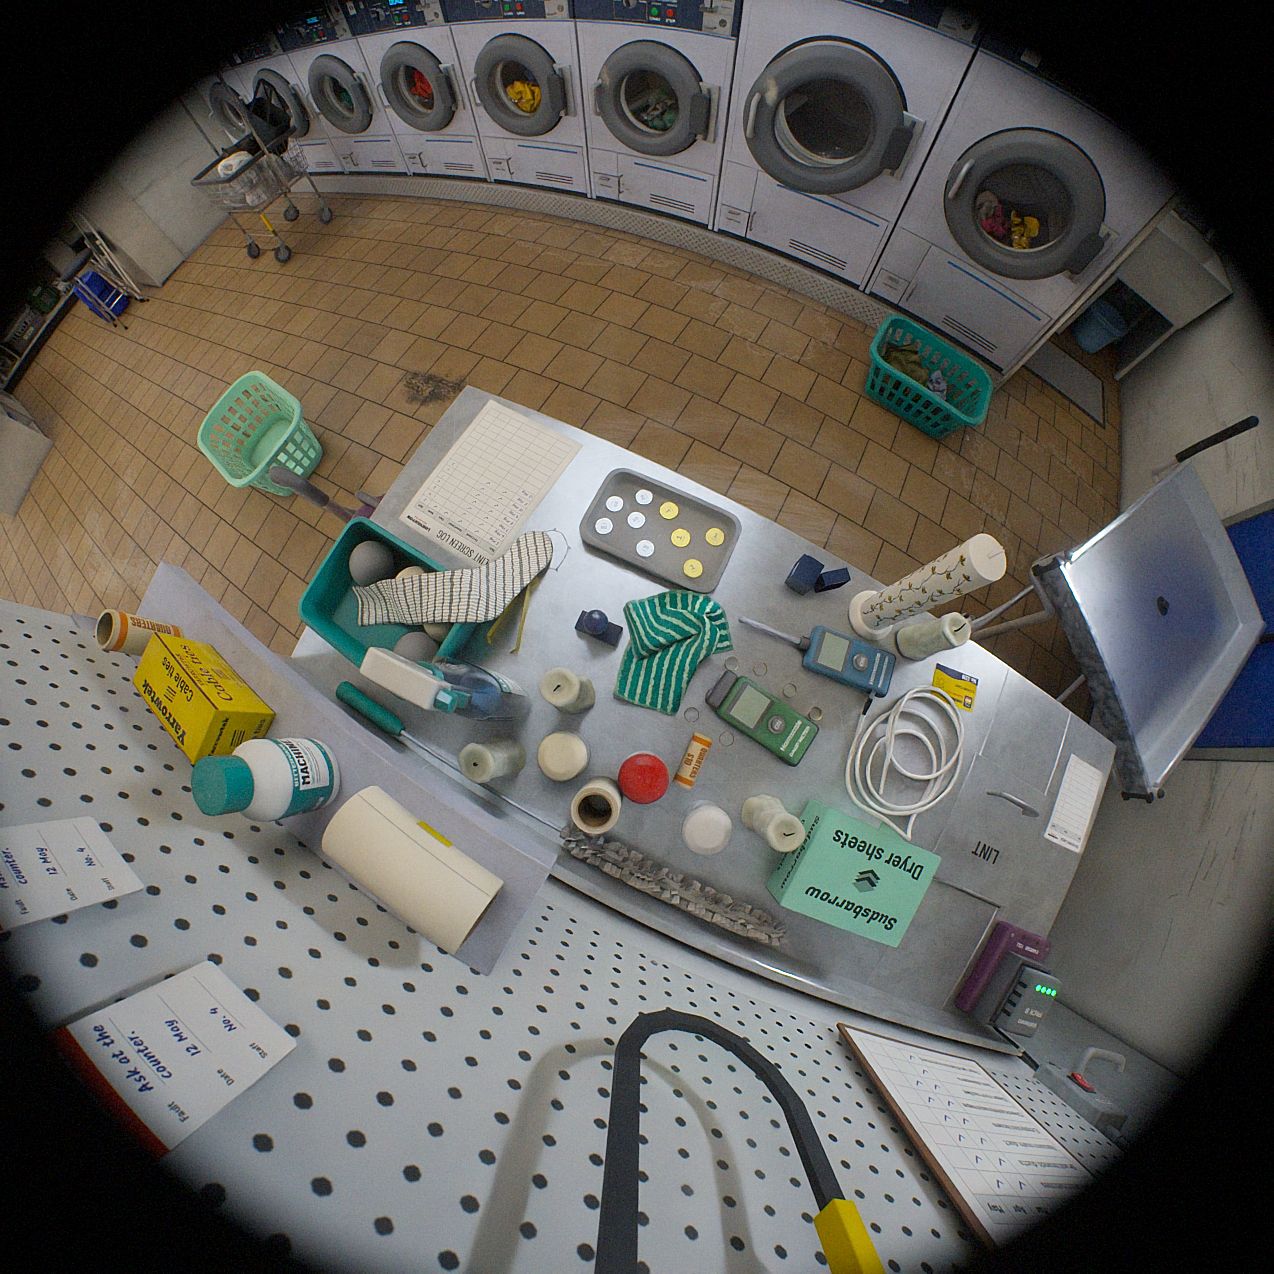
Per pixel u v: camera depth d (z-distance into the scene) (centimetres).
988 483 164.2
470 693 40.2
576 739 55.4
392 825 23.4
